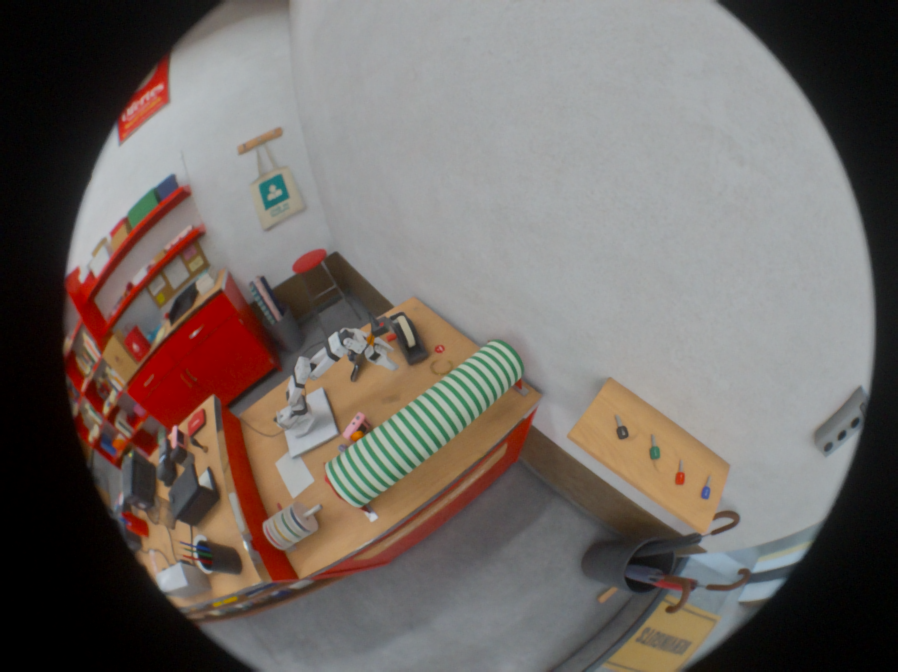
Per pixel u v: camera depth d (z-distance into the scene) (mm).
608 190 306
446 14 228
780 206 104
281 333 1693
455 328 917
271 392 742
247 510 369
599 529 900
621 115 217
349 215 1264
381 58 407
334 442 627
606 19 113
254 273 1563
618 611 504
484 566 844
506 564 843
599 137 263
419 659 401
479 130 403
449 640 516
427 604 684
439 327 924
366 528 459
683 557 505
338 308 2229
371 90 523
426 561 868
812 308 98
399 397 733
